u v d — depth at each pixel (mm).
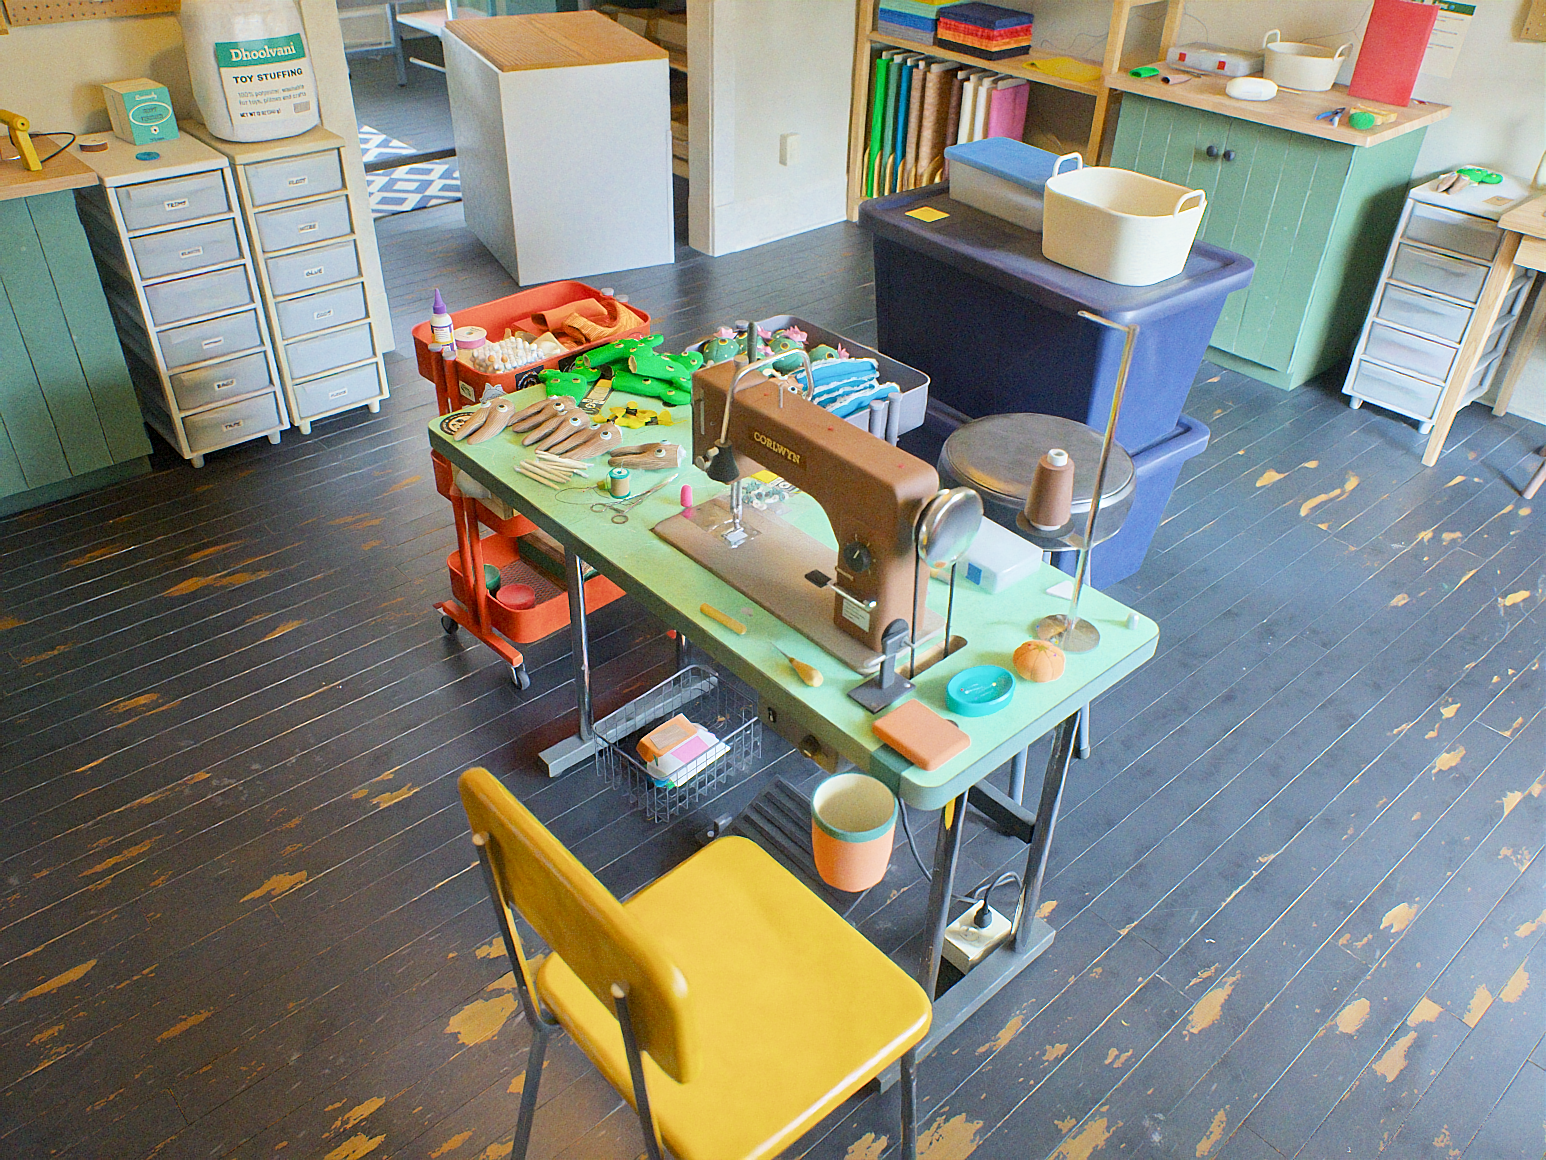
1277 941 2231
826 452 1610
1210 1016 2098
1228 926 2255
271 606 2966
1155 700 2770
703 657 2850
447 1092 1945
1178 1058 2030
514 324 2622
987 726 1579
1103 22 4563
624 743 2561
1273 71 3963
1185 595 3109
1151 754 2624
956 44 4638
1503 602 3122
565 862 1218
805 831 2260
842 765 1632
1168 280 2634
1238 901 2304
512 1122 1906
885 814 1553
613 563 1858
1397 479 3620
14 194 2850
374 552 3165
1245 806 2506
